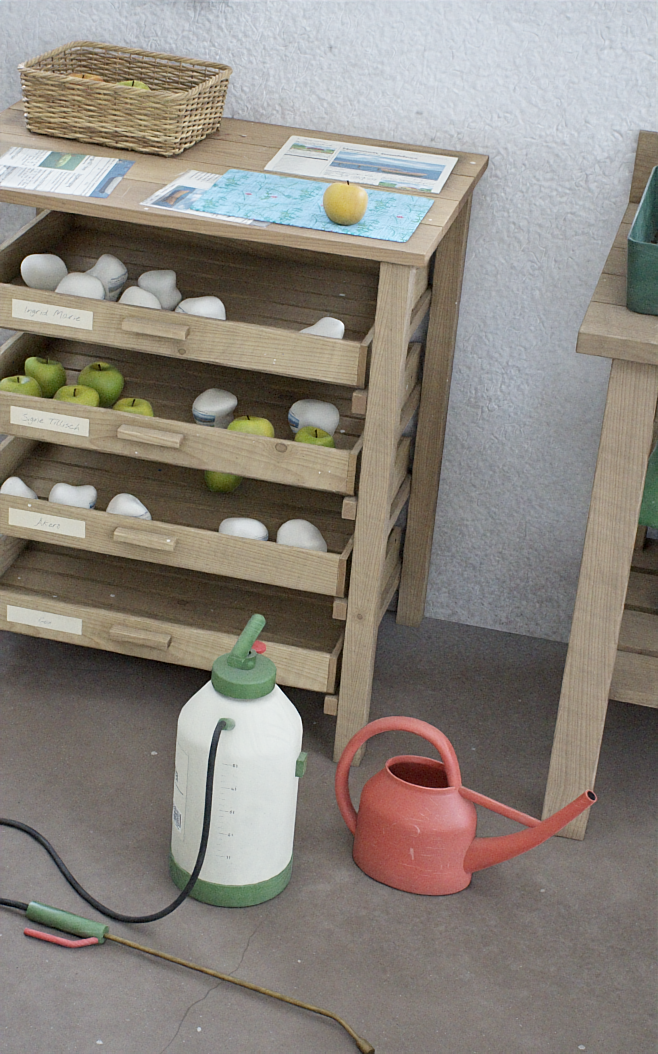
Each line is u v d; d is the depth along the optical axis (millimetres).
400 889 3041
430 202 3123
